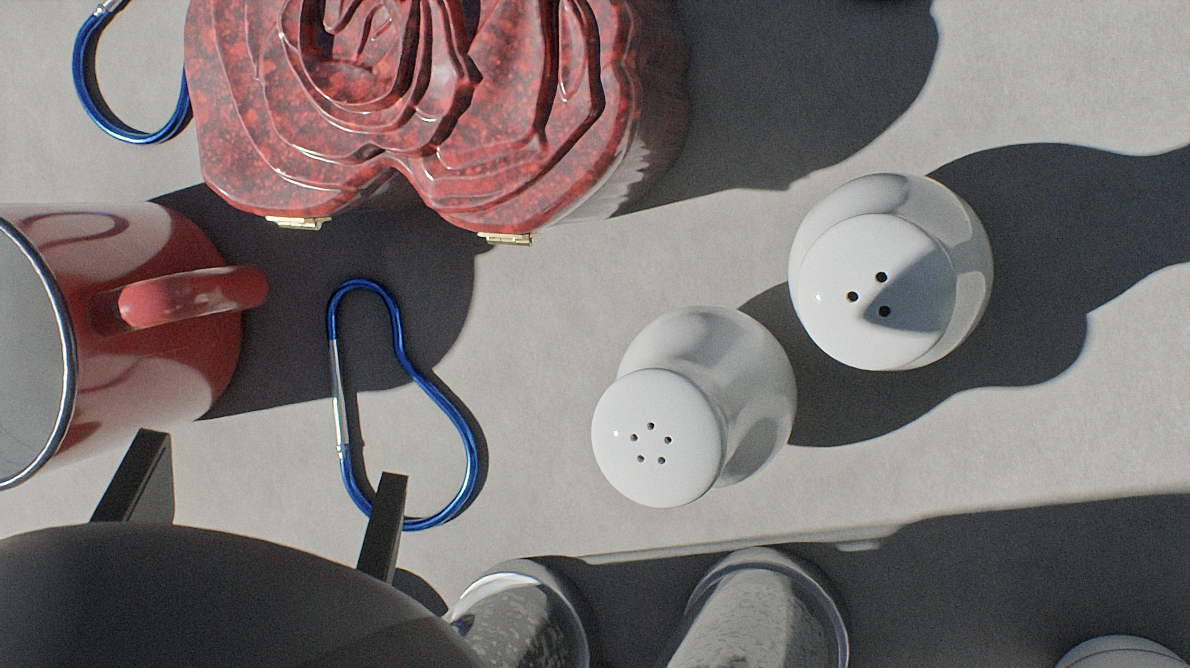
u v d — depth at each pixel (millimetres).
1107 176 260
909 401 284
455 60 239
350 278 341
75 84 364
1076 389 269
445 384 333
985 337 275
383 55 247
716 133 293
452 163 248
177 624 107
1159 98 254
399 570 349
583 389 317
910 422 284
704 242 298
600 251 309
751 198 292
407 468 342
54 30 370
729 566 295
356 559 354
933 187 241
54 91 374
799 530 299
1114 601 272
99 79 366
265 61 260
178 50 353
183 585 111
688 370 239
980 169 270
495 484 332
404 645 114
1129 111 256
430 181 251
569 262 313
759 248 293
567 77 237
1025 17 262
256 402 360
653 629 319
